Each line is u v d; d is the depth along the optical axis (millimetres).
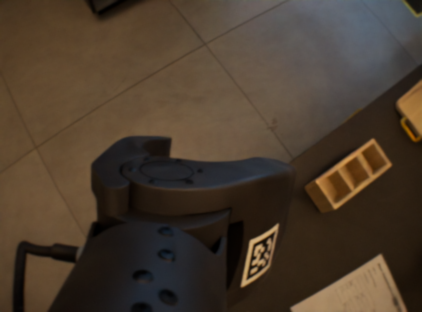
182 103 1572
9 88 1546
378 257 557
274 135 1558
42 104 1535
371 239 564
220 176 171
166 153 246
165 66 1615
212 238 157
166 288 104
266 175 183
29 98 1539
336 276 546
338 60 1681
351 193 520
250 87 1612
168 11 1697
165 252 118
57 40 1625
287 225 564
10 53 1596
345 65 1676
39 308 1303
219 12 1712
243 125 1561
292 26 1716
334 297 536
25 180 1440
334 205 514
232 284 190
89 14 1673
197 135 1537
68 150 1487
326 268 549
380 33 1747
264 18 1718
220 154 1521
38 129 1503
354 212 575
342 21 1748
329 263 551
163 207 153
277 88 1619
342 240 562
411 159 607
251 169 187
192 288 111
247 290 203
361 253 558
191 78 1607
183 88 1591
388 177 595
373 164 573
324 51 1689
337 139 607
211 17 1701
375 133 615
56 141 1494
